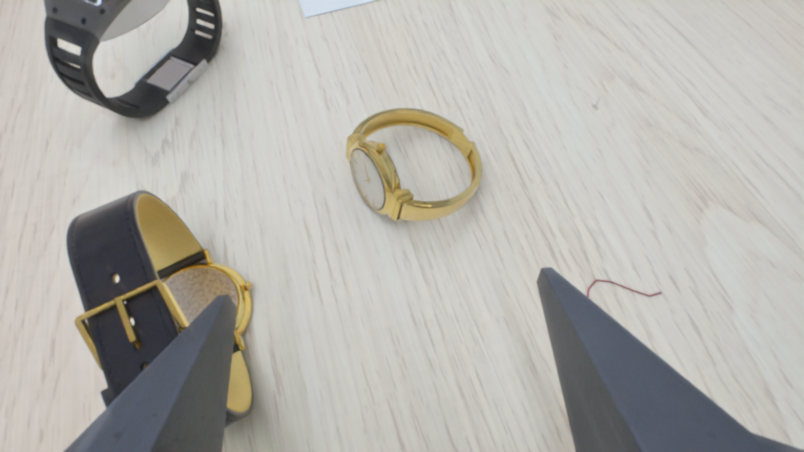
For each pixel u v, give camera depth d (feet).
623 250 0.529
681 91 0.654
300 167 0.593
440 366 0.466
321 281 0.513
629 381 0.216
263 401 0.451
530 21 0.734
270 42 0.714
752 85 0.658
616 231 0.542
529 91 0.657
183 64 0.680
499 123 0.627
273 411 0.446
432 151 0.604
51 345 0.480
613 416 0.209
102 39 0.509
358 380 0.460
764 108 0.636
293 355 0.473
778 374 0.459
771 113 0.632
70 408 0.449
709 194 0.566
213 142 0.615
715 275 0.513
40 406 0.450
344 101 0.650
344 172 0.588
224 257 0.529
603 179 0.579
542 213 0.555
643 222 0.547
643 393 0.209
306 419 0.442
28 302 0.504
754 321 0.486
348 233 0.544
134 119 0.637
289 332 0.485
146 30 0.731
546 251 0.529
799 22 0.726
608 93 0.653
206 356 0.266
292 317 0.493
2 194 0.576
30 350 0.478
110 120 0.636
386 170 0.476
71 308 0.500
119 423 0.219
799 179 0.576
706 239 0.535
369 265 0.523
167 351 0.261
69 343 0.481
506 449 0.427
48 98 0.659
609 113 0.634
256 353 0.474
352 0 0.762
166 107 0.648
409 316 0.492
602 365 0.226
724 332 0.480
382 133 0.620
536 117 0.632
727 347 0.473
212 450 0.263
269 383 0.459
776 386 0.453
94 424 0.219
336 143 0.612
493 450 0.427
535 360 0.468
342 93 0.658
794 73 0.670
